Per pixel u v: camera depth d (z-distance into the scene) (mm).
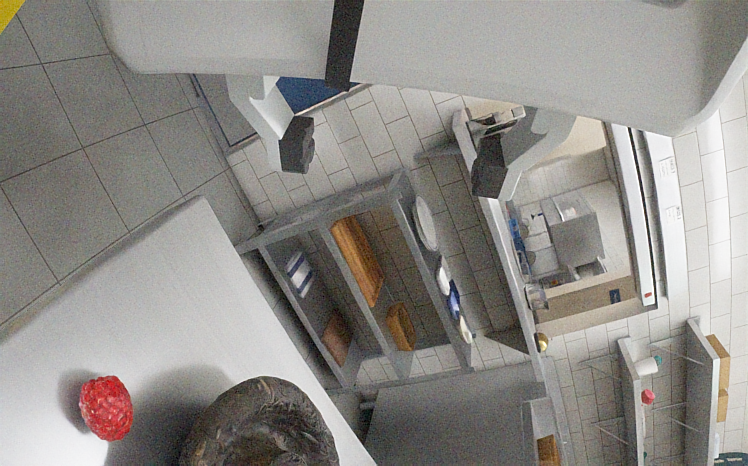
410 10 97
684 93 96
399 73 111
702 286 1441
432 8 95
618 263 3999
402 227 1376
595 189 5692
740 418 1685
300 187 1677
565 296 2948
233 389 168
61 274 899
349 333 1916
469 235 1601
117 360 153
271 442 186
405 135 1481
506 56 102
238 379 216
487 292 1698
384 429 1822
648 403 1471
